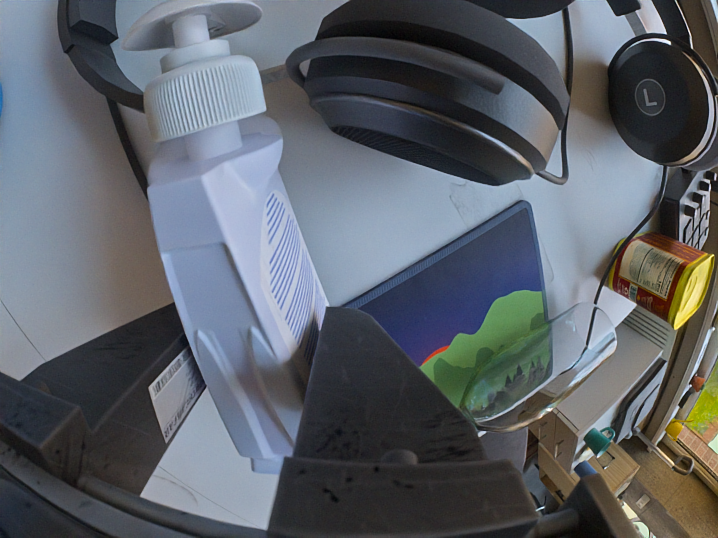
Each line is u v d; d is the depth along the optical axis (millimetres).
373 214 165
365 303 179
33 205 112
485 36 59
